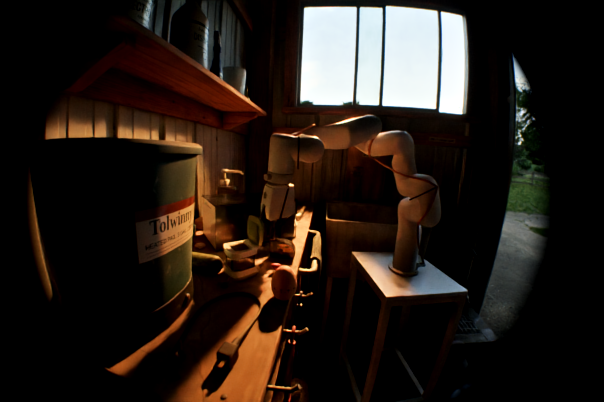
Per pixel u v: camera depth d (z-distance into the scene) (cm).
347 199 177.3
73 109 48.9
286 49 167.8
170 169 36.3
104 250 29.9
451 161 165.7
